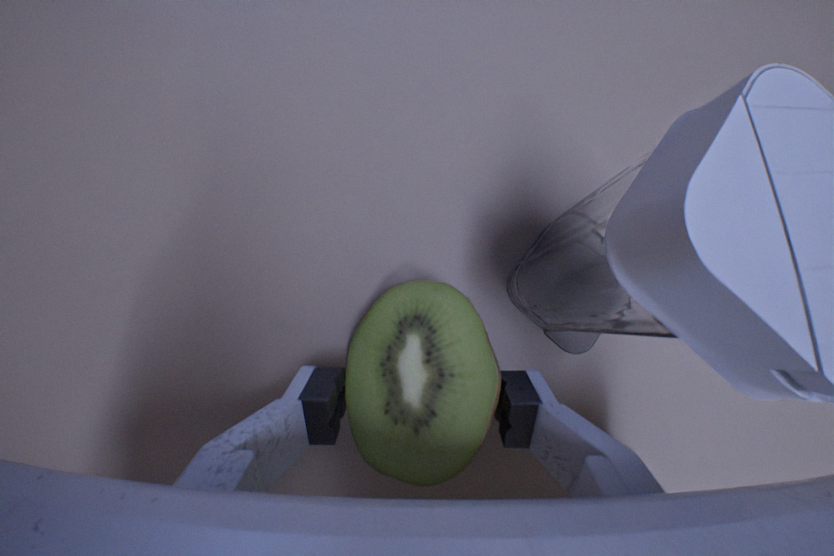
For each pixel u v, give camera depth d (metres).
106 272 0.118
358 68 0.142
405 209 0.129
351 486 0.108
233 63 0.140
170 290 0.118
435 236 0.128
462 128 0.138
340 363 0.116
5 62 0.136
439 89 0.141
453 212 0.130
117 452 0.106
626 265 0.052
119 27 0.142
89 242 0.120
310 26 0.145
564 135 0.140
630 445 0.115
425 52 0.145
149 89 0.135
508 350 0.120
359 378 0.091
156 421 0.109
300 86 0.138
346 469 0.109
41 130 0.129
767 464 0.115
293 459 0.078
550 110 0.142
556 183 0.135
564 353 0.121
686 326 0.050
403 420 0.079
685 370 0.121
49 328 0.113
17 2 0.144
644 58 0.151
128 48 0.139
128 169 0.127
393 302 0.098
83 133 0.130
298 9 0.147
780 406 0.120
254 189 0.128
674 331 0.052
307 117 0.136
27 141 0.128
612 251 0.054
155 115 0.133
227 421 0.110
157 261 0.120
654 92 0.147
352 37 0.145
